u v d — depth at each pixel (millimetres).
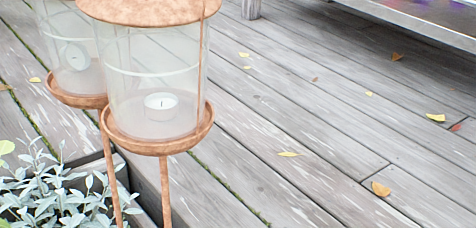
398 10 1190
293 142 1043
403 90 1303
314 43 1557
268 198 876
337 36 1628
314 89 1271
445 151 1053
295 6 1885
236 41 1531
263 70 1351
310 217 840
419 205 888
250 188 897
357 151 1030
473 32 1085
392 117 1169
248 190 892
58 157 930
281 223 822
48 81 567
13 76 1215
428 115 1182
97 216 790
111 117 479
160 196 873
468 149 1067
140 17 355
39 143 973
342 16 1820
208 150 994
